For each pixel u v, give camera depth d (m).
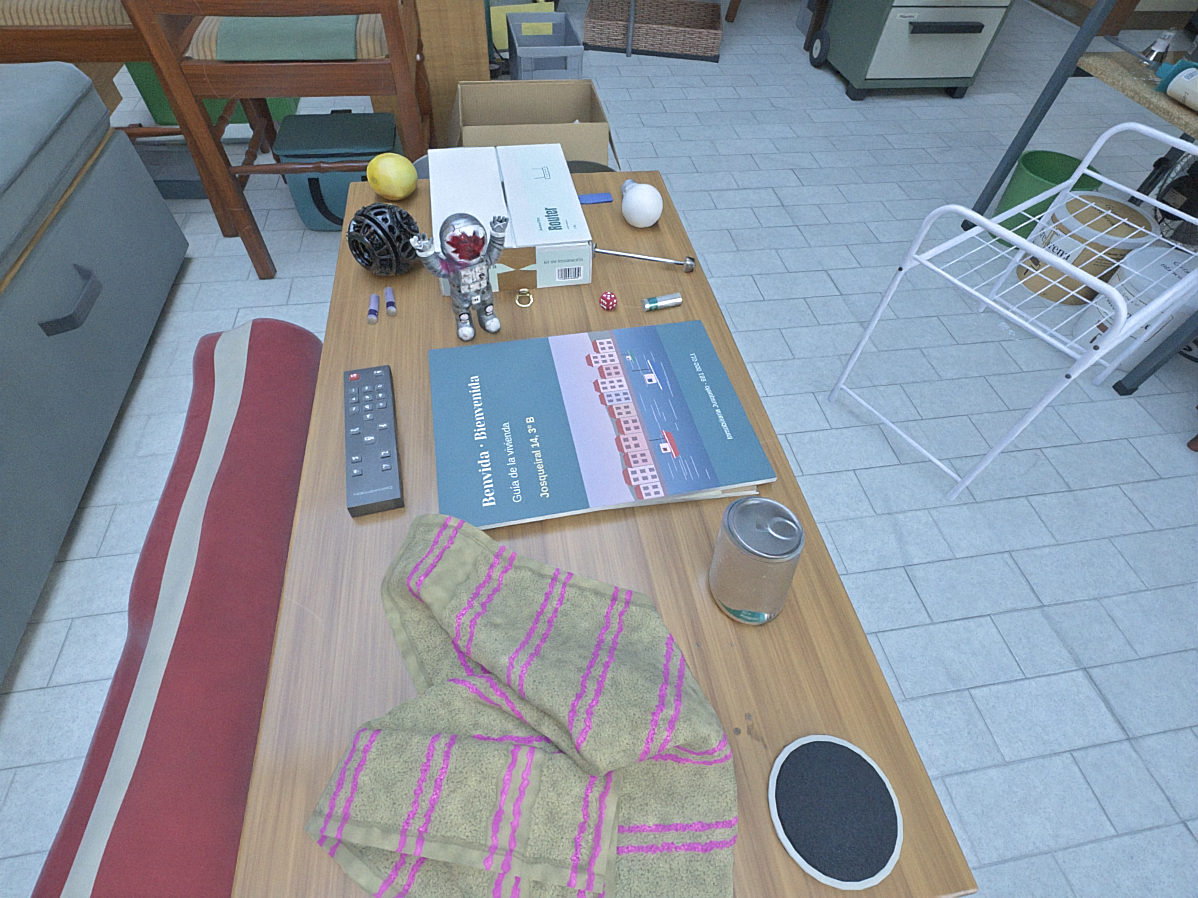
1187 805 0.788
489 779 0.376
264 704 0.426
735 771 0.413
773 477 0.549
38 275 0.905
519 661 0.406
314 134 1.361
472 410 0.581
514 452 0.553
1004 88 2.267
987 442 1.164
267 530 0.875
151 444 1.066
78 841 0.677
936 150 1.922
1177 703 0.870
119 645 0.849
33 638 0.849
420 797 0.367
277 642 0.452
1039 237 1.430
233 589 0.800
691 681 0.432
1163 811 0.783
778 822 0.389
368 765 0.379
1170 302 0.925
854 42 2.071
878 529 1.029
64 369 0.939
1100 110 2.183
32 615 0.869
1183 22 2.782
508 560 0.496
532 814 0.369
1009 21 2.765
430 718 0.407
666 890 0.363
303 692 0.431
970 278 1.497
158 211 1.250
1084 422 1.209
